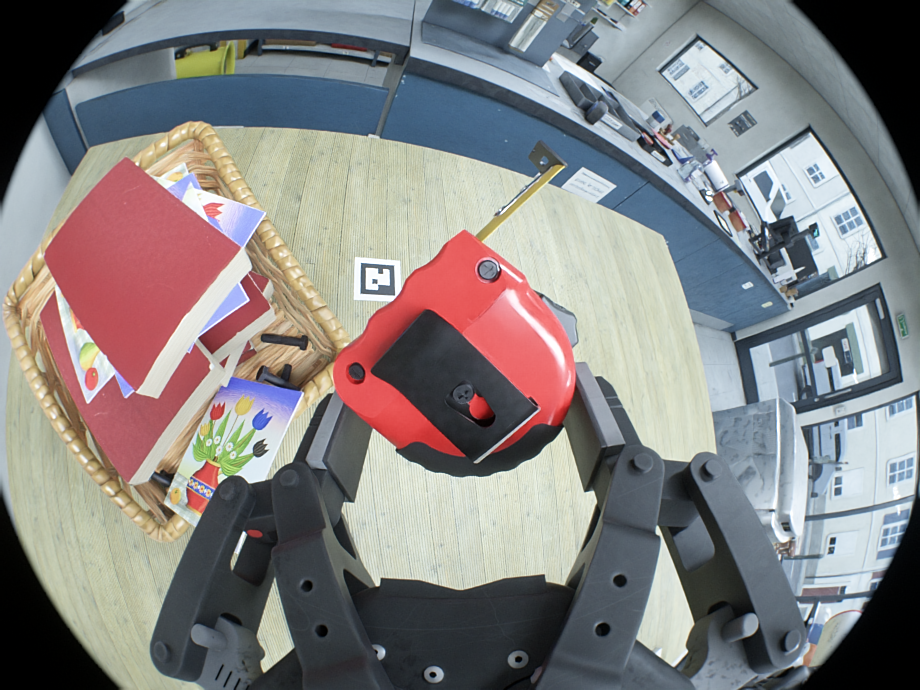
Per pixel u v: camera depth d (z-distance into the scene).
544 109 0.613
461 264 0.076
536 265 0.542
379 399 0.084
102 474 0.141
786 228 1.184
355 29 0.434
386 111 0.648
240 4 0.333
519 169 0.845
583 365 0.096
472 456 0.082
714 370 2.511
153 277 0.130
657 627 0.444
